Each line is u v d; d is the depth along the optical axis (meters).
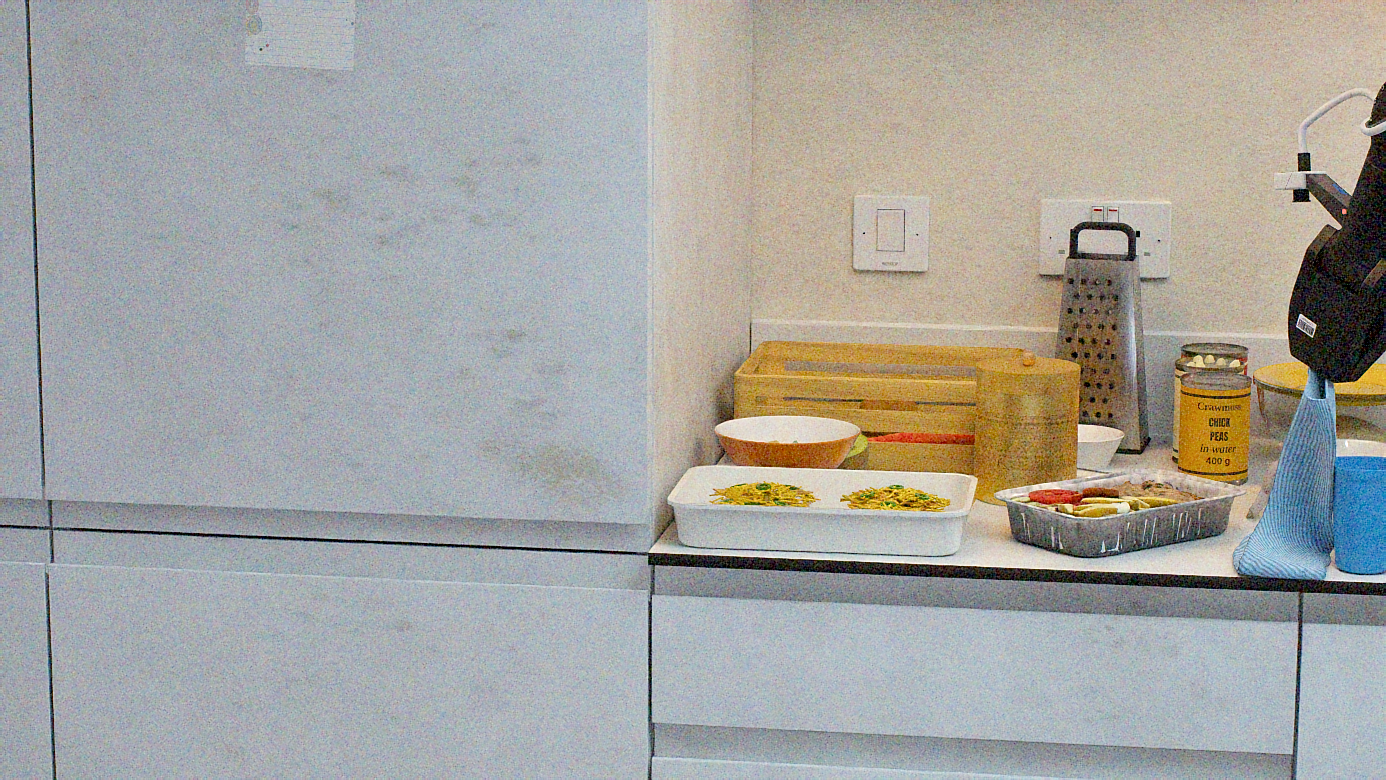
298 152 2.809
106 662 2.931
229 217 2.831
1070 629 2.767
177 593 2.906
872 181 3.388
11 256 2.874
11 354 2.891
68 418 2.893
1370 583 2.694
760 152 3.403
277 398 2.854
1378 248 2.652
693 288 3.024
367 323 2.827
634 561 2.840
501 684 2.867
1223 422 3.082
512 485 2.831
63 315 2.876
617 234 2.772
